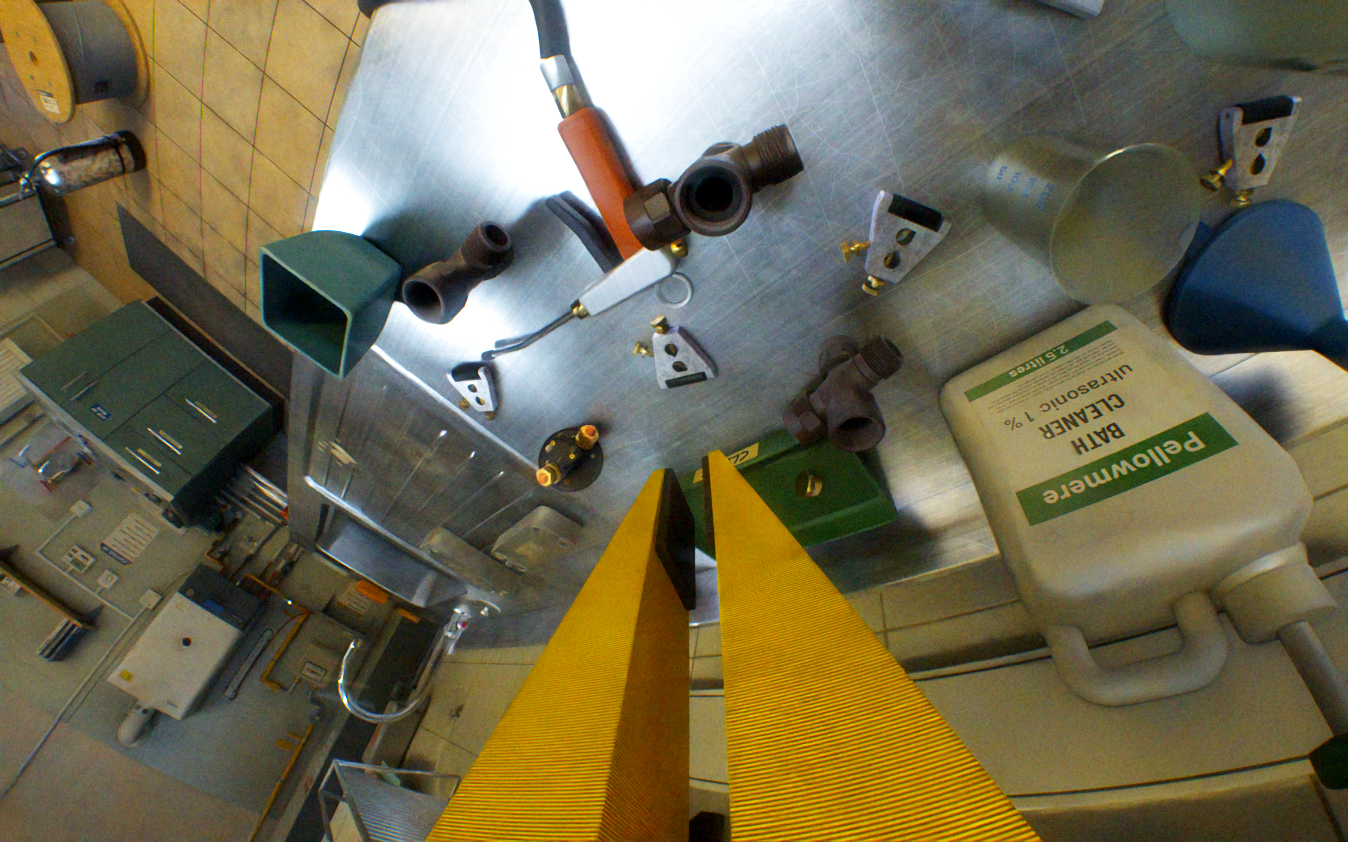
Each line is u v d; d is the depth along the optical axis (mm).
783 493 407
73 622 1140
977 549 305
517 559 614
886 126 186
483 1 175
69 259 1650
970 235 213
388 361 396
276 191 1177
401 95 216
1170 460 134
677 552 76
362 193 270
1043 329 237
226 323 1757
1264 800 93
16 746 836
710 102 199
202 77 890
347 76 888
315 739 1814
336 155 250
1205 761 113
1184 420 136
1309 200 121
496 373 377
